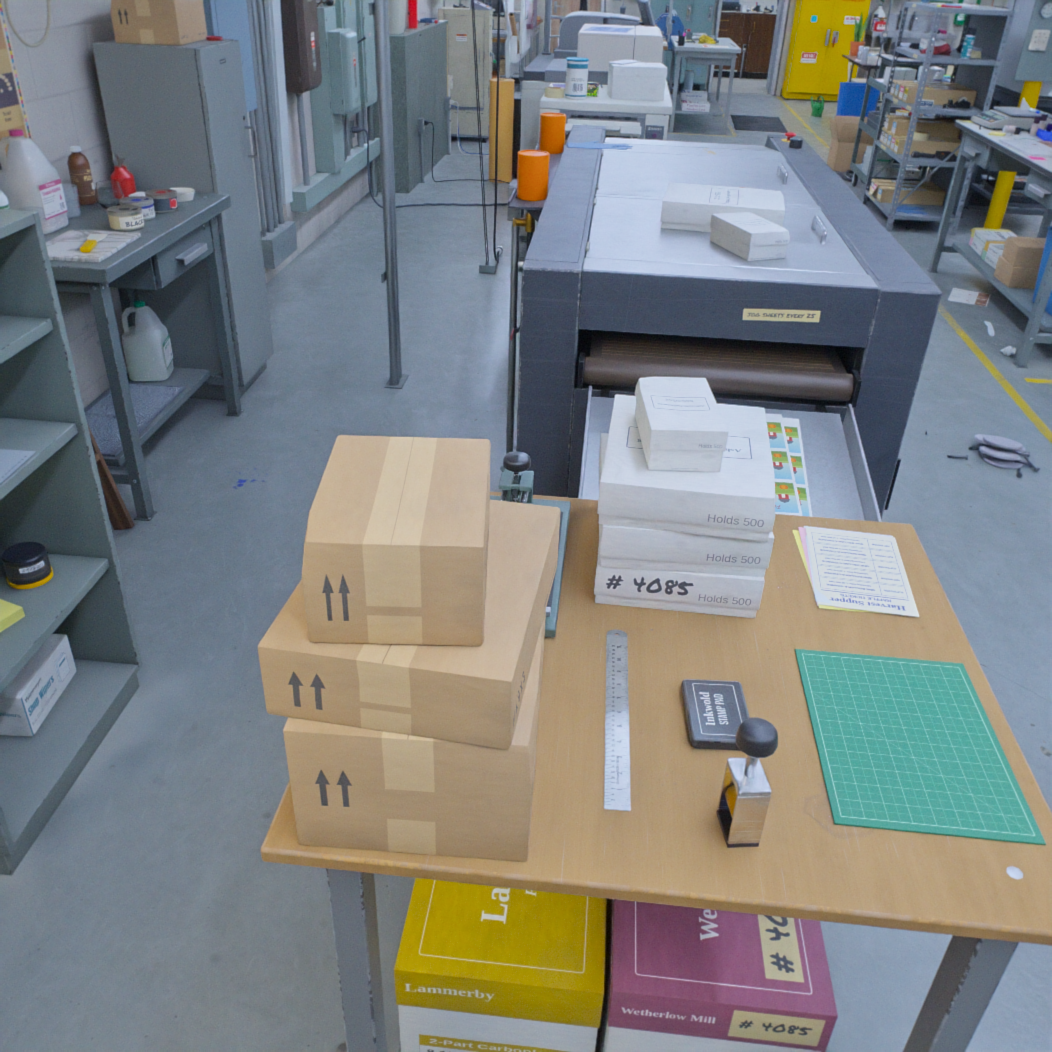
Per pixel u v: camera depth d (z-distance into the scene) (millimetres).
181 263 3323
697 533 1263
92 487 2194
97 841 2095
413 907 1427
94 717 2297
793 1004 1273
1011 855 990
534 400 2185
